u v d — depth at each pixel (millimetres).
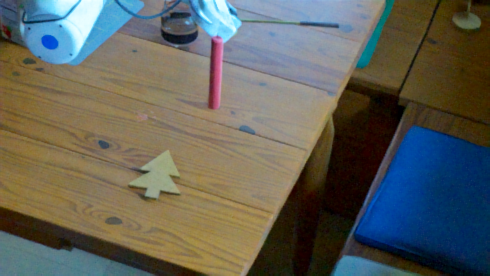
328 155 2747
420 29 2941
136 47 2422
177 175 2155
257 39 2434
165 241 2054
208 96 2275
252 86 2331
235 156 2195
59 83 2349
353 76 2820
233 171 2168
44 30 2105
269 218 2085
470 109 2728
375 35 2886
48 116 2283
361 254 2424
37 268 3045
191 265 2015
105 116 2279
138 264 2180
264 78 2347
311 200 2826
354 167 3021
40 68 2383
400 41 2907
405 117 2711
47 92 2331
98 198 2129
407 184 2527
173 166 2171
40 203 2123
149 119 2270
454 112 2722
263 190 2133
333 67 2368
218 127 2251
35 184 2157
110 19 2483
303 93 2314
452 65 2841
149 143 2224
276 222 3135
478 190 2502
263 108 2285
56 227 2092
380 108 2883
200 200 2119
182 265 2016
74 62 2388
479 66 2838
